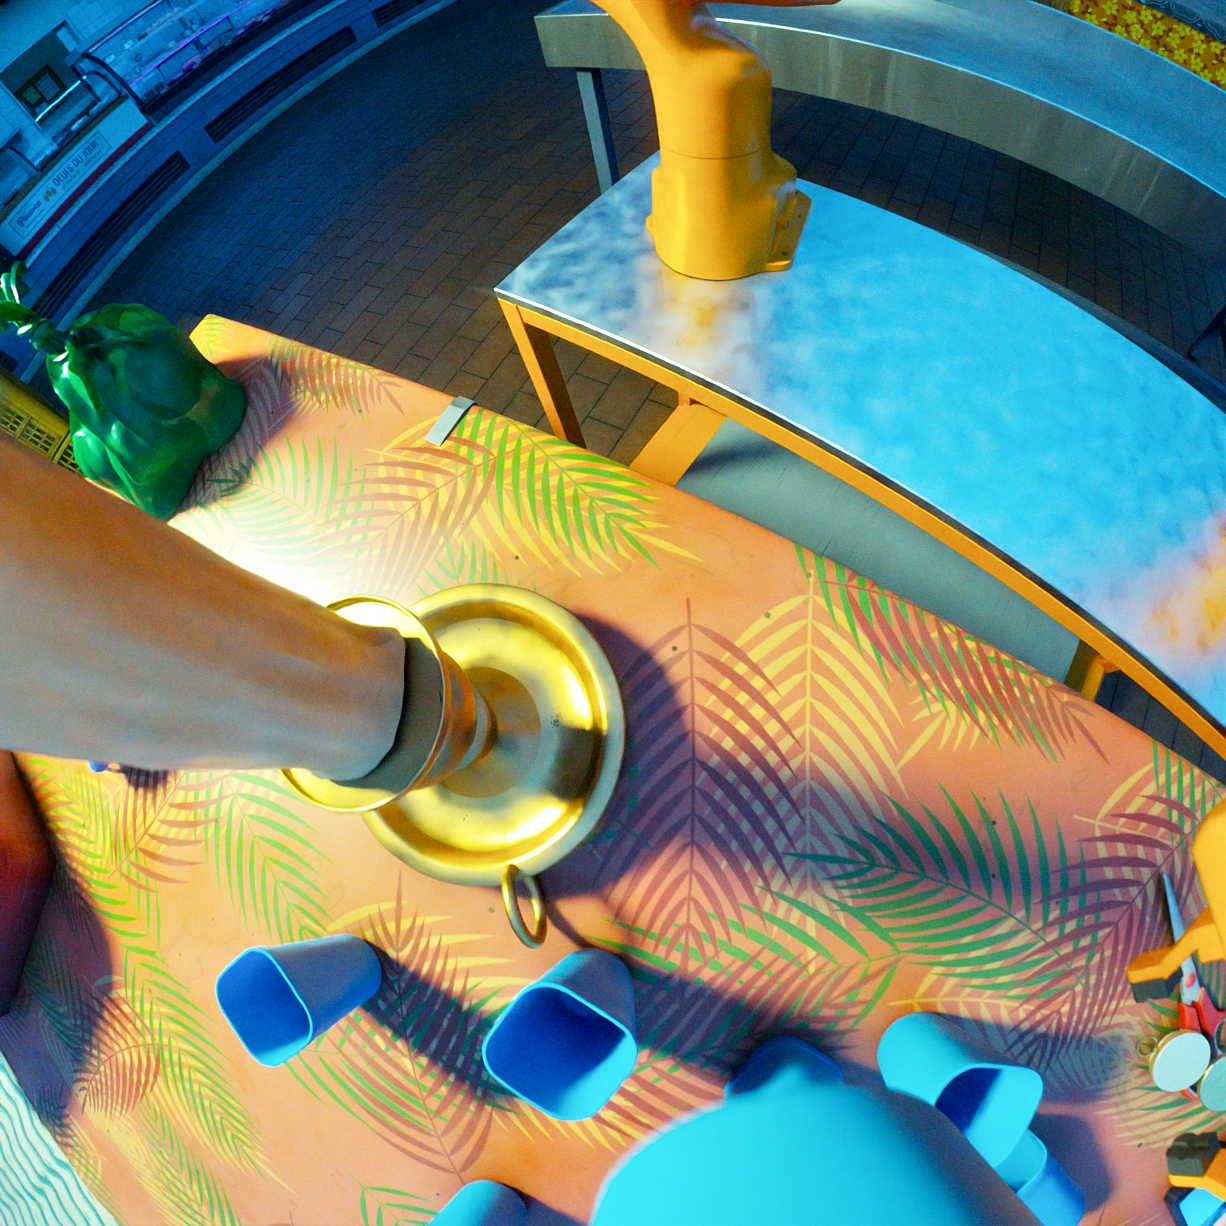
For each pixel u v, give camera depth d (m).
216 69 2.674
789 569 0.356
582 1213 0.234
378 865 0.341
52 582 0.067
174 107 2.620
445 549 0.410
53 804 0.412
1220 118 0.569
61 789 0.415
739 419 0.522
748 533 0.370
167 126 2.561
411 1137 0.269
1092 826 0.259
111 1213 0.239
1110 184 0.548
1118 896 0.237
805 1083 0.212
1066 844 0.260
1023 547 0.390
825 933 0.279
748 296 0.524
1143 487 0.378
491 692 0.334
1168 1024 0.188
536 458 0.421
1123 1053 0.193
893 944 0.268
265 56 2.786
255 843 0.361
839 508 0.961
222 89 2.709
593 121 1.103
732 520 0.376
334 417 0.482
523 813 0.321
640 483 0.397
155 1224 0.237
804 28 0.648
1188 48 0.726
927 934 0.265
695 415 1.197
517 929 0.266
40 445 1.330
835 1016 0.260
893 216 0.535
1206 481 0.361
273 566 0.439
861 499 0.959
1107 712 0.280
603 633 0.366
